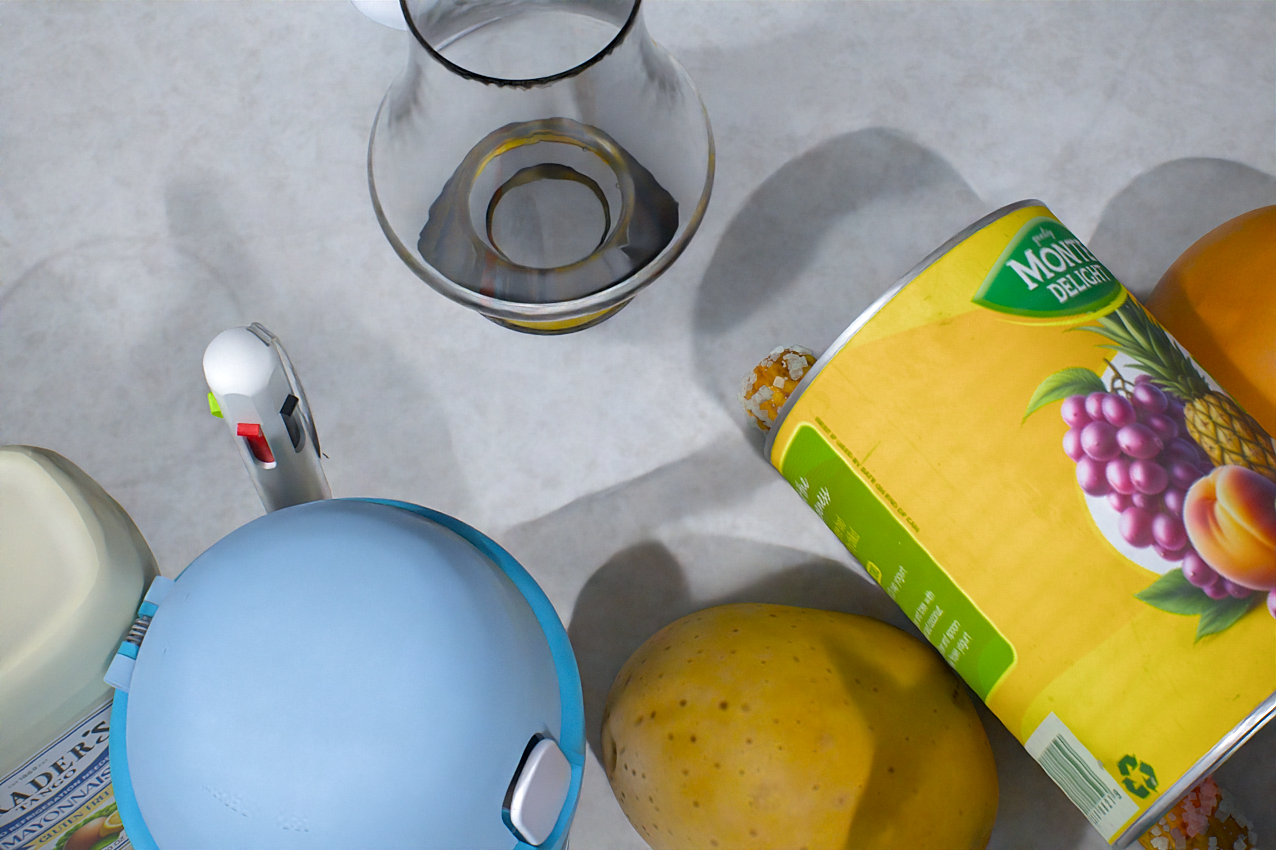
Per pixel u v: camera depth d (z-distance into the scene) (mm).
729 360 546
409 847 342
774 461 474
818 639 460
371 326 550
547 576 523
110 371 545
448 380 544
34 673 367
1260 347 476
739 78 578
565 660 378
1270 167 567
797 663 453
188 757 340
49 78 578
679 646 459
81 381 544
